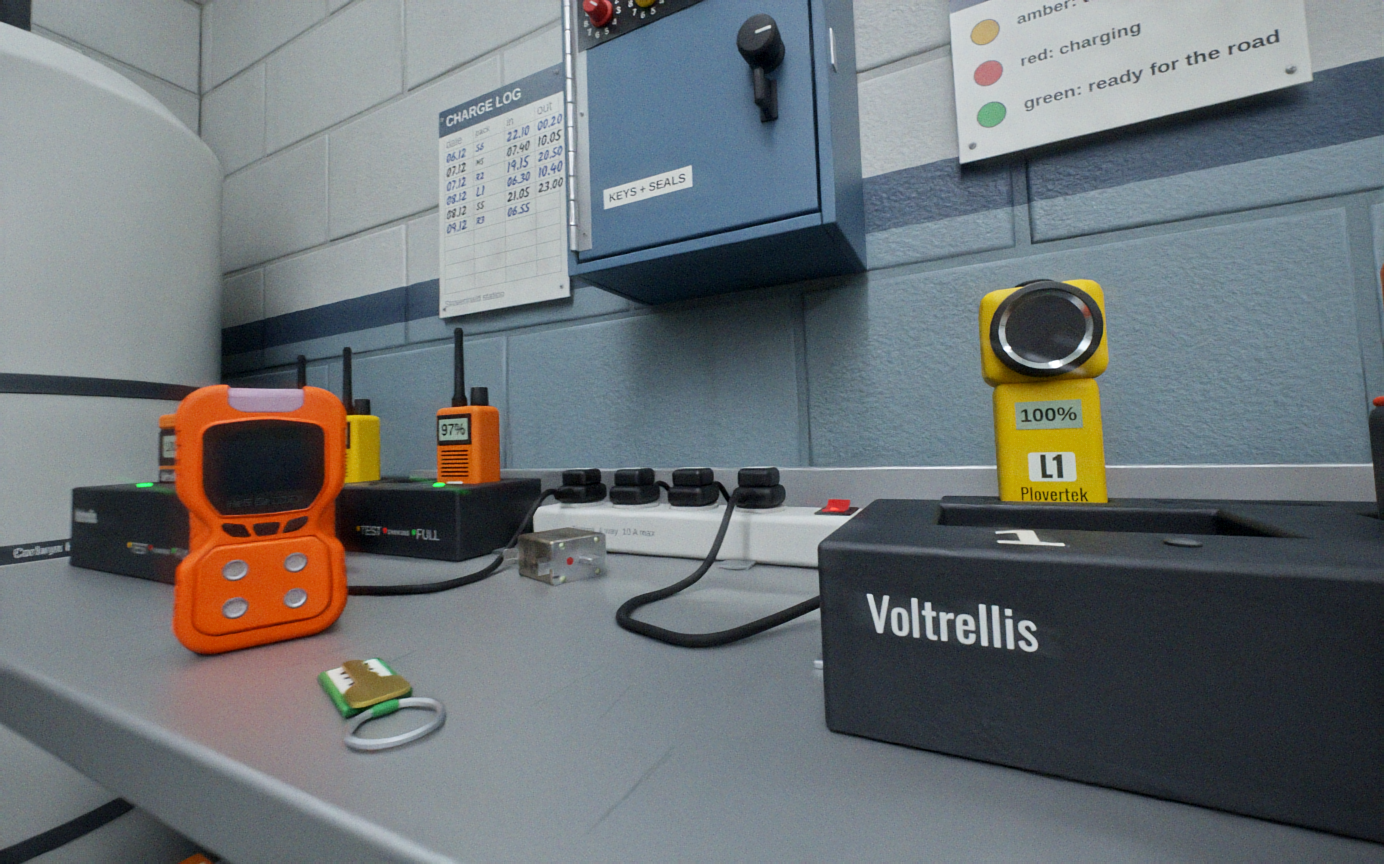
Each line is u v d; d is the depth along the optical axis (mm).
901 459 589
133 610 352
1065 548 159
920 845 130
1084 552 153
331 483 297
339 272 1051
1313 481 424
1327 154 450
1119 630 146
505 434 849
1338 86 448
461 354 567
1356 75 444
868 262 611
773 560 409
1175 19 484
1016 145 536
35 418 683
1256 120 470
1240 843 127
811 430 634
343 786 160
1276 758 132
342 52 1070
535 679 228
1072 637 151
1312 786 129
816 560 394
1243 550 149
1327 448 444
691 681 221
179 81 1292
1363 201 441
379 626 303
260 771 170
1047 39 527
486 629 292
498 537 501
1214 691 137
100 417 735
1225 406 473
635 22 561
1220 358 475
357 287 1024
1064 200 530
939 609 166
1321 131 452
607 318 771
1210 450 476
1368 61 441
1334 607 128
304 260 1105
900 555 171
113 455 746
